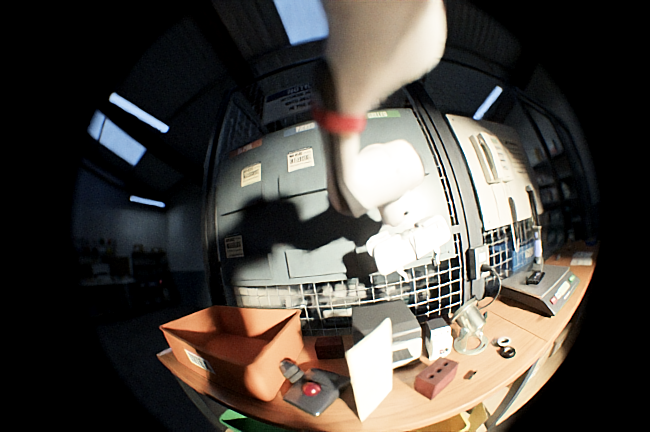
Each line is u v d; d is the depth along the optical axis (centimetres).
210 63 94.9
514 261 55.5
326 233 56.1
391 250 35.6
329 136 15.4
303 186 55.9
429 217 35.4
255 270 56.1
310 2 49.9
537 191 41.2
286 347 33.1
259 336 47.5
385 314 36.0
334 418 15.2
